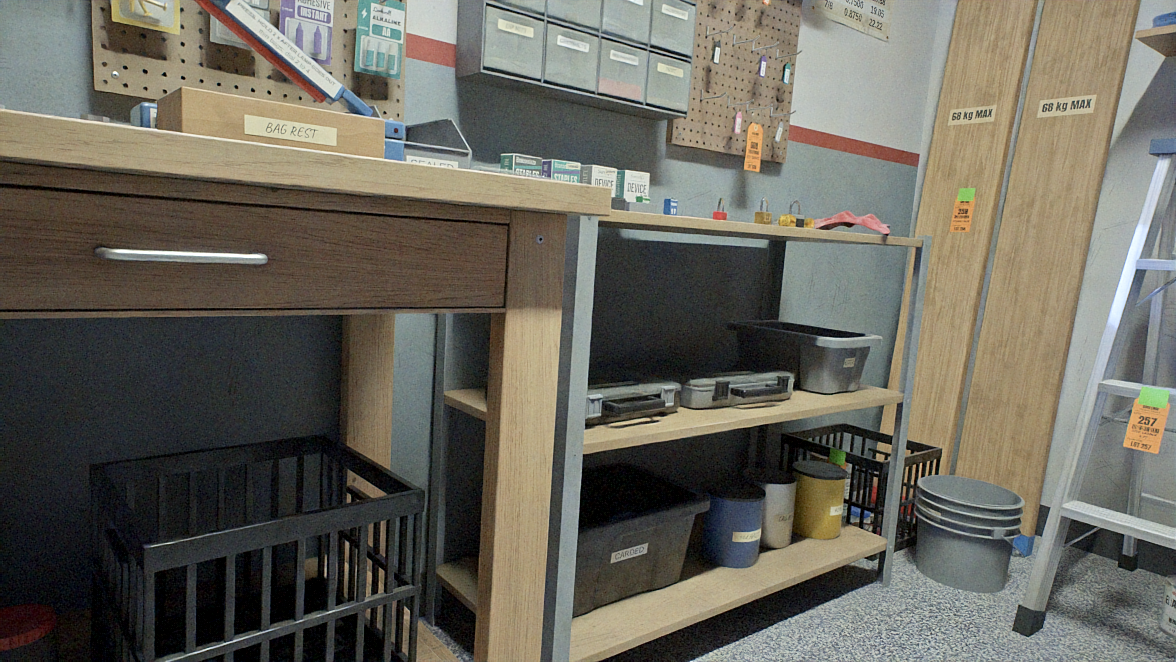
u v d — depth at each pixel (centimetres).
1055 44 220.9
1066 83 217.8
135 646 84.0
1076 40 216.8
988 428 226.5
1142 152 211.2
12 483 113.4
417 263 85.5
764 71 194.0
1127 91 213.6
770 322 203.8
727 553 166.1
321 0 124.9
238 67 121.8
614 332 183.8
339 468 141.4
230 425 131.1
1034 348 218.5
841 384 178.8
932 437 239.1
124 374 120.1
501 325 94.8
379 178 77.1
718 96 182.5
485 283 91.5
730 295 208.8
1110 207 217.2
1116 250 216.3
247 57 122.4
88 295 66.6
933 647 162.4
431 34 143.8
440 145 130.4
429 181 80.5
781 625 166.9
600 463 187.0
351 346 136.1
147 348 121.6
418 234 85.1
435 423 153.0
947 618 176.0
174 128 80.4
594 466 185.9
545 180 89.9
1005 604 185.5
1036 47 224.7
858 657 156.1
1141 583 204.4
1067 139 216.3
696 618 145.0
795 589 185.0
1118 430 217.3
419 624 123.1
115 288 67.8
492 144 155.3
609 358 184.0
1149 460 211.9
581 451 120.0
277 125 83.0
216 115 79.3
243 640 86.9
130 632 86.4
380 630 111.6
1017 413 220.7
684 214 193.1
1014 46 229.5
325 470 124.4
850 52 227.0
